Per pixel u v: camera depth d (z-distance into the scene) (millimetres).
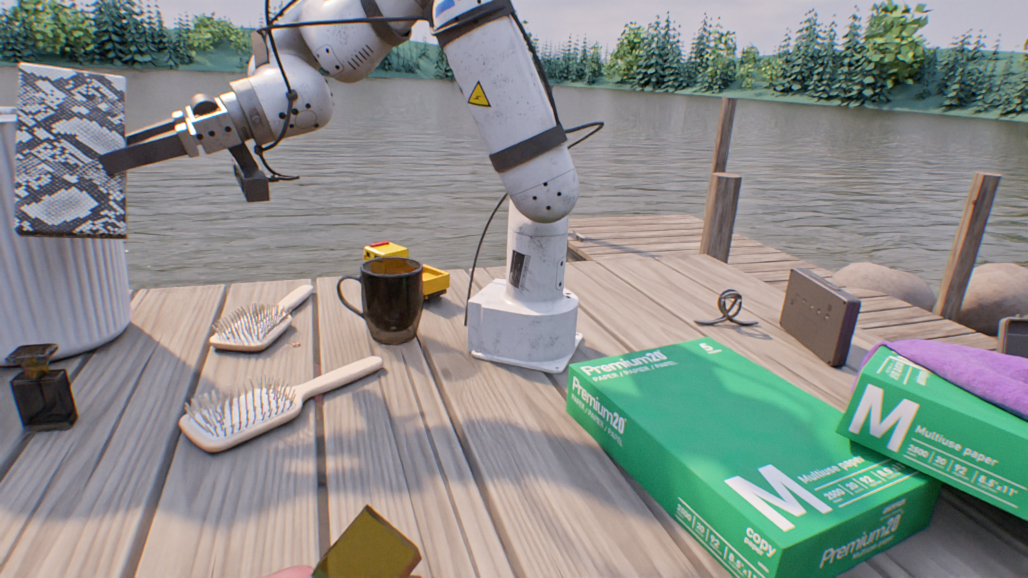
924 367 602
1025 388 493
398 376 731
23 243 645
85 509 485
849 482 476
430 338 843
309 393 662
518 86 582
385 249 1011
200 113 642
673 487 509
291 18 681
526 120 592
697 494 481
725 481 471
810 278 864
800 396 610
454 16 562
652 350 699
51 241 664
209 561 443
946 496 560
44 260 664
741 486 466
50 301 681
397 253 1008
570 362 793
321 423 669
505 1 562
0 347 672
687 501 493
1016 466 441
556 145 603
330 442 594
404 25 667
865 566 470
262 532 474
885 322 2431
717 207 1925
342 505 509
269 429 599
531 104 590
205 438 565
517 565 471
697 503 482
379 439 604
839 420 568
